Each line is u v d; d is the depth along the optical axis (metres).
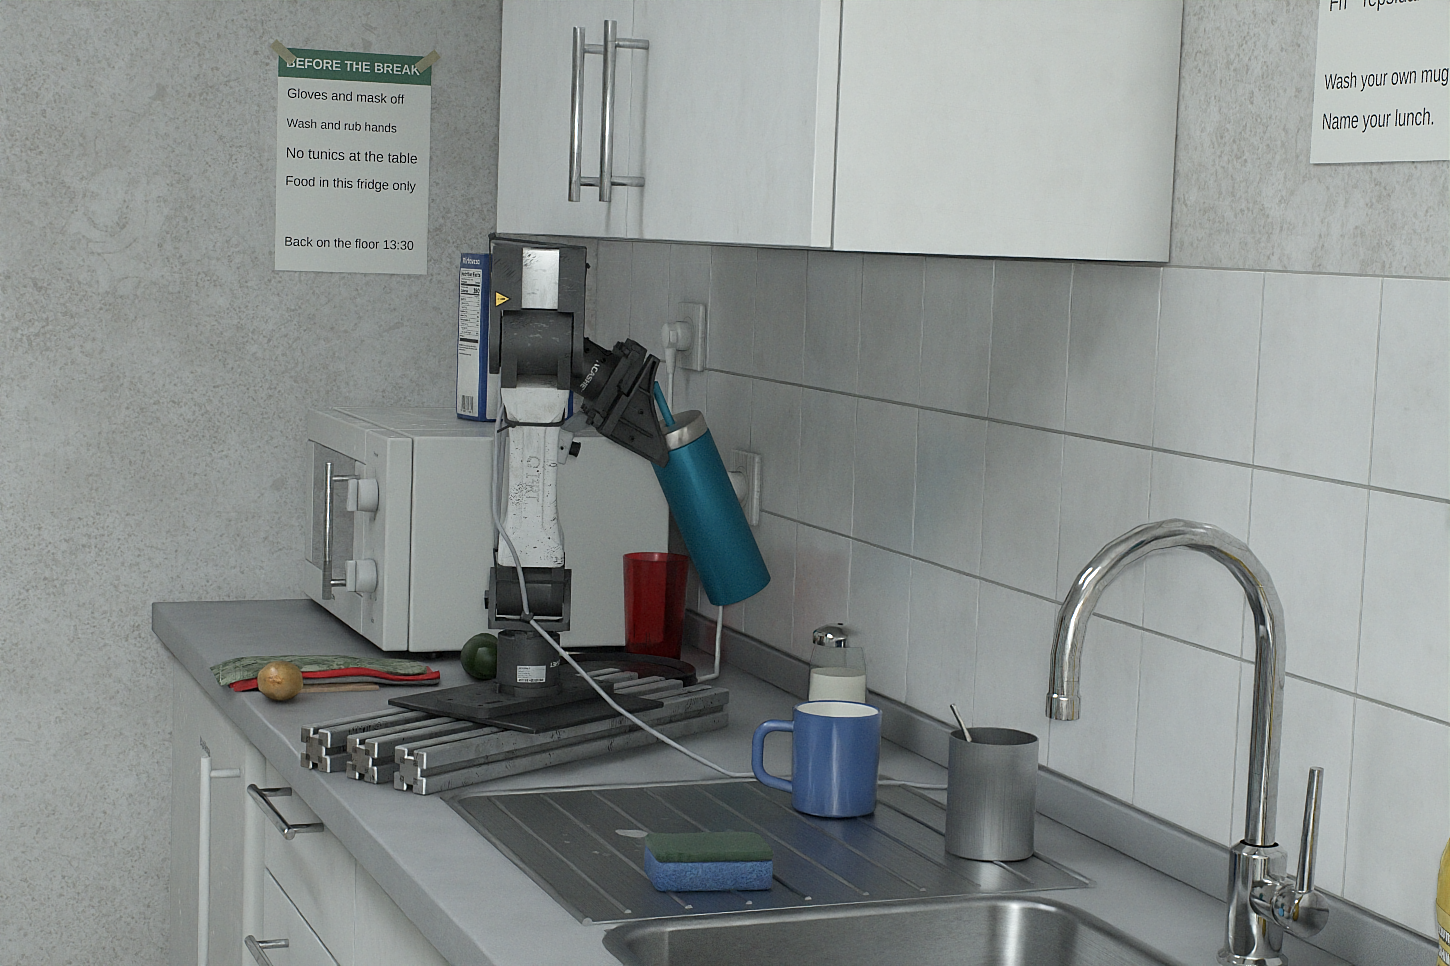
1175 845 1.999
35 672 3.193
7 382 3.140
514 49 2.667
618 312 3.327
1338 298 1.800
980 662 2.335
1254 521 1.903
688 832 2.089
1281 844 1.870
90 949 3.259
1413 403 1.718
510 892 1.888
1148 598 2.050
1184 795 1.998
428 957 2.038
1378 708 1.757
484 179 3.347
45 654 3.195
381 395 3.326
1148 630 2.054
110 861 3.257
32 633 3.186
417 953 2.072
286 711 2.551
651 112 2.254
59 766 3.218
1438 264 1.706
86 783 3.233
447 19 3.303
